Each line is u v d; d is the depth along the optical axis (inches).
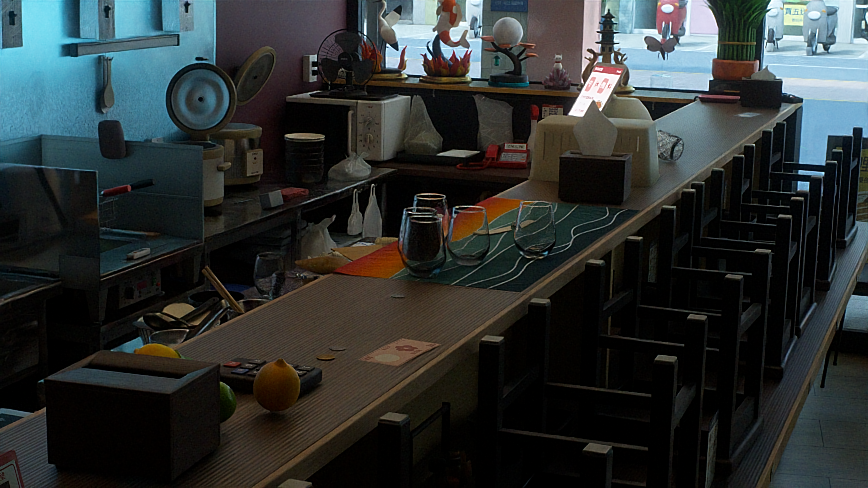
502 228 127.52
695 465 100.06
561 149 162.88
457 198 249.78
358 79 253.89
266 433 73.53
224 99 209.11
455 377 122.24
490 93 260.39
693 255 152.00
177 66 221.63
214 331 92.58
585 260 118.00
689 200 150.77
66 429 67.10
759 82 231.94
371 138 248.26
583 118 143.39
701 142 189.01
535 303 101.99
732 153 183.15
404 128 257.14
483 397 92.53
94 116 202.12
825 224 175.32
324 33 269.58
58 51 192.83
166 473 65.94
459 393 123.60
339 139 251.25
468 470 108.73
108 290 169.01
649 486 89.79
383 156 249.46
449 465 104.15
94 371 68.21
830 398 229.17
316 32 266.35
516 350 136.62
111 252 175.44
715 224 166.94
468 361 125.08
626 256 125.49
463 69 265.09
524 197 144.55
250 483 66.67
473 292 104.44
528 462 104.28
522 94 258.29
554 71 257.65
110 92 203.22
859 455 203.19
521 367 136.74
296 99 252.39
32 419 74.84
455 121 263.74
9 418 99.84
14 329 158.74
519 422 116.25
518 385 97.82
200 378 68.00
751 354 122.48
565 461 116.26
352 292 103.71
